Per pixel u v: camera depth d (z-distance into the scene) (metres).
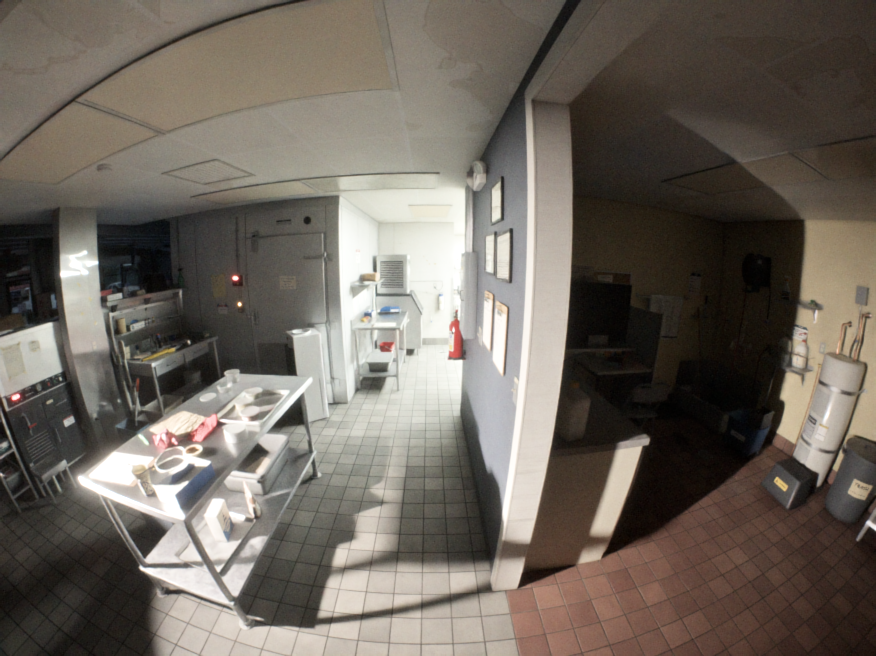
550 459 1.328
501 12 0.616
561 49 0.607
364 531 1.861
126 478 0.919
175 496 0.850
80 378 1.865
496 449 1.618
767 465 1.916
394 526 1.921
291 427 3.162
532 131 0.927
